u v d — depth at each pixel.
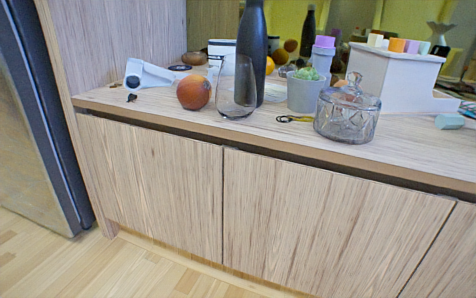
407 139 0.509
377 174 0.478
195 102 0.545
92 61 0.666
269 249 0.618
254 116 0.562
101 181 0.747
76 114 0.657
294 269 0.620
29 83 0.599
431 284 0.501
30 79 0.609
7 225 0.895
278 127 0.519
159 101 0.617
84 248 0.842
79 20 0.598
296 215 0.543
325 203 0.505
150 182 0.662
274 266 0.640
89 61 0.657
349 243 0.528
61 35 0.565
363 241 0.513
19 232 0.872
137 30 0.794
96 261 0.802
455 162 0.434
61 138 0.719
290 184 0.513
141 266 0.806
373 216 0.480
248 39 0.520
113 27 0.703
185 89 0.533
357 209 0.485
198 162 0.572
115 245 0.868
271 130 0.505
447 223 0.432
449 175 0.395
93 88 0.691
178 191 0.637
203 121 0.525
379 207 0.467
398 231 0.474
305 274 0.616
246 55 0.534
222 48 0.799
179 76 0.732
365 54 0.630
